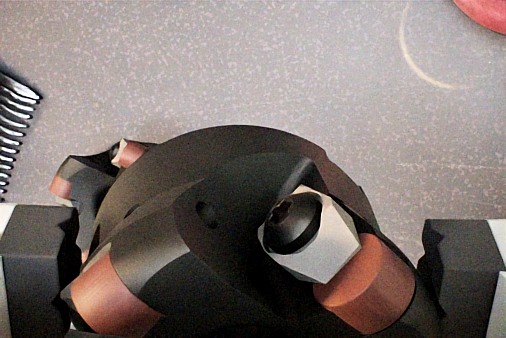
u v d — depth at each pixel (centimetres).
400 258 13.6
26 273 13.9
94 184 39.8
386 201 40.9
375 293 12.6
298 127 41.6
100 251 13.2
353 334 13.2
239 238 14.4
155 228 12.7
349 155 41.1
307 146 16.1
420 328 13.1
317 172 15.3
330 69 41.0
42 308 14.2
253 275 14.0
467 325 14.3
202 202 14.1
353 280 12.8
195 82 42.5
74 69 44.0
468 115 39.7
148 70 43.1
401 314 12.9
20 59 44.6
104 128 43.9
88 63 43.8
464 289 14.0
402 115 40.4
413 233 40.7
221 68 42.2
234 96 42.2
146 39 42.9
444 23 39.6
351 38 40.6
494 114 39.4
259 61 41.7
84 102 44.0
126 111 43.5
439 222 14.9
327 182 15.1
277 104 41.7
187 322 13.1
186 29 42.4
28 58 44.5
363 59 40.6
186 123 42.8
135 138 43.5
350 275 13.0
